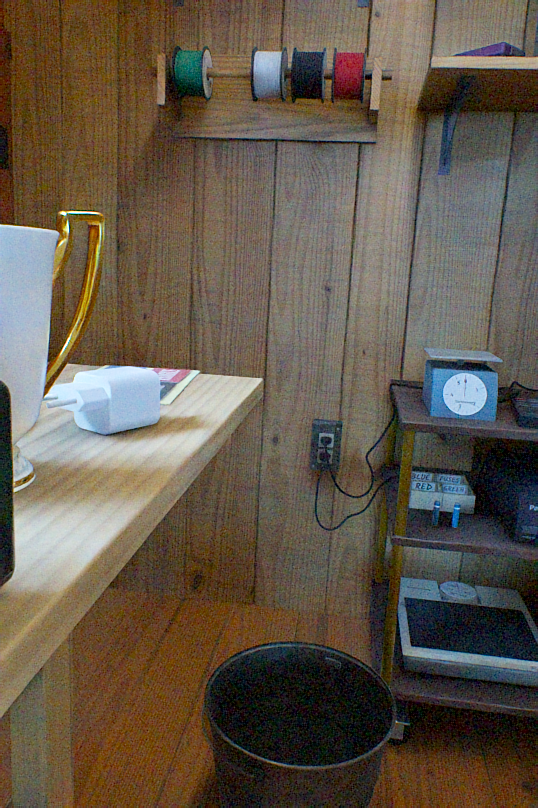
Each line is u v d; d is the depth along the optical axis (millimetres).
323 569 1589
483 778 1106
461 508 1192
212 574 1633
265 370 1521
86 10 1411
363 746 988
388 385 1479
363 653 1453
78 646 1422
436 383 1085
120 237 1498
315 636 1510
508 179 1362
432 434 1488
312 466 1490
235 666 1012
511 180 1360
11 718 645
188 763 1104
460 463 1492
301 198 1426
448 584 1408
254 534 1597
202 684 1315
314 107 1367
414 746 1173
